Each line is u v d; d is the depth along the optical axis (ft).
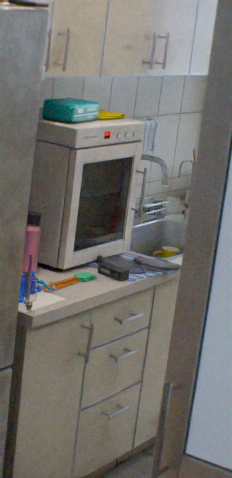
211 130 5.637
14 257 9.709
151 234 14.677
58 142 11.446
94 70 11.716
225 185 5.674
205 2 13.475
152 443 13.738
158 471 6.004
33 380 10.594
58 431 11.247
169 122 15.586
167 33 12.610
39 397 10.765
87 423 11.739
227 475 5.900
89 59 11.581
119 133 11.998
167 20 12.782
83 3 11.226
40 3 9.163
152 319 12.454
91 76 11.690
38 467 11.076
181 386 5.982
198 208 5.752
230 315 5.789
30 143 9.497
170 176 16.009
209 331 5.878
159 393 13.094
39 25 9.181
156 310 12.484
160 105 15.245
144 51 12.506
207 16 13.607
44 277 11.495
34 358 10.515
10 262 9.675
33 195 11.739
